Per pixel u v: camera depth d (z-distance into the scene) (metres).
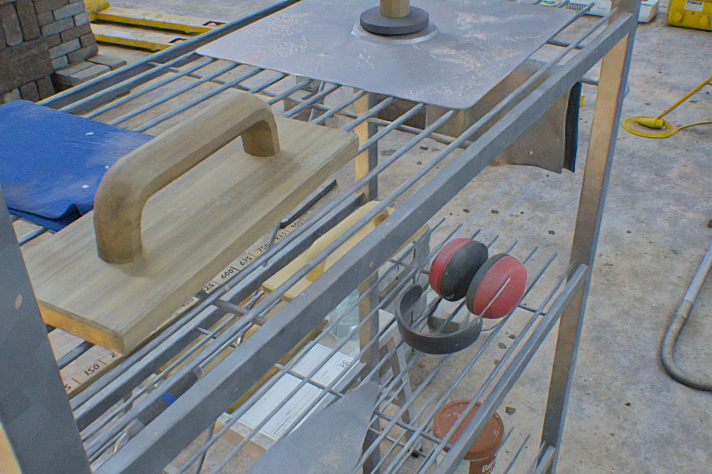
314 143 0.607
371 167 1.307
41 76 4.136
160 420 0.397
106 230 0.464
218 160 0.585
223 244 0.490
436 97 0.717
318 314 0.490
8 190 0.587
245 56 0.823
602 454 2.170
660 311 2.691
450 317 1.043
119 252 0.469
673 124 3.942
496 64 0.783
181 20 5.355
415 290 1.036
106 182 0.464
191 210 0.525
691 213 3.222
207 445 0.867
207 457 2.201
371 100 1.241
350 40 0.857
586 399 2.349
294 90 0.752
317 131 0.625
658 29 5.173
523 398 2.360
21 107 0.722
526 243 3.069
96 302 0.442
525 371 2.459
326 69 0.785
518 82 1.157
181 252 0.483
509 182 3.485
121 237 0.465
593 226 1.109
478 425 0.890
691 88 4.323
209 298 0.473
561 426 1.350
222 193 0.544
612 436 2.224
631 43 0.970
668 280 2.839
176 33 5.386
